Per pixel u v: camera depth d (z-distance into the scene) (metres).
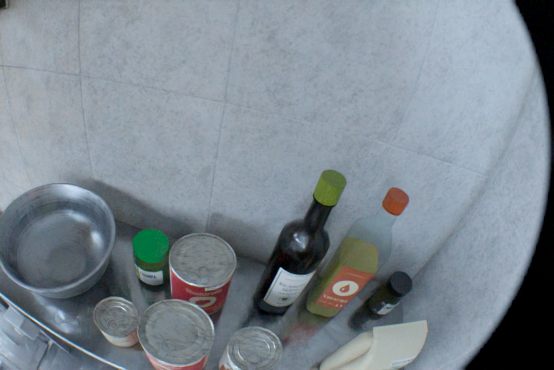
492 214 0.322
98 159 0.525
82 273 0.463
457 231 0.418
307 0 0.309
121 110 0.452
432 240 0.459
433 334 0.354
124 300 0.392
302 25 0.327
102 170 0.538
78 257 0.492
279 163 0.441
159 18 0.358
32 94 0.479
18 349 0.584
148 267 0.447
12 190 0.707
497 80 0.276
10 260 0.379
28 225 0.473
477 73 0.285
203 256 0.431
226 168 0.467
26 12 0.382
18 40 0.417
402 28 0.294
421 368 0.326
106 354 0.348
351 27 0.313
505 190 0.300
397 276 0.443
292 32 0.335
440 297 0.392
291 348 0.409
